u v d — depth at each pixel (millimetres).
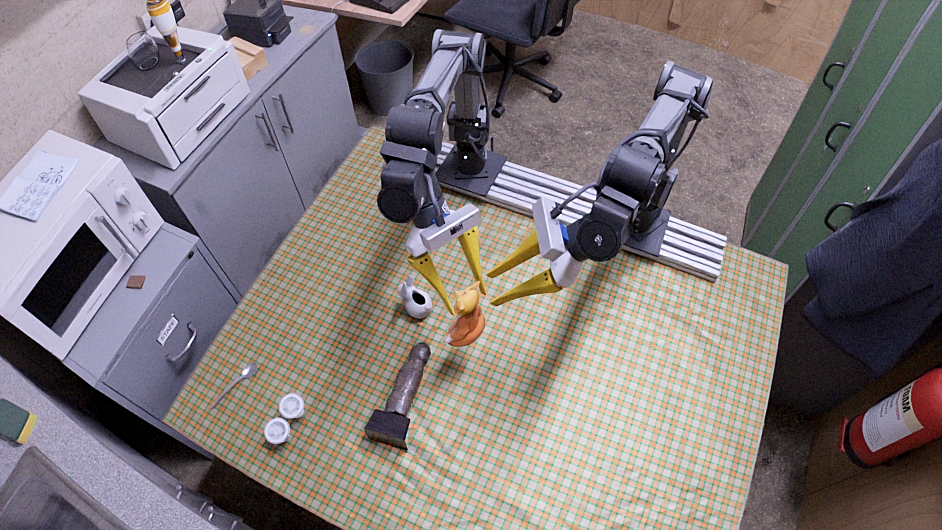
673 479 952
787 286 1390
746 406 1021
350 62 2805
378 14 1816
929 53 835
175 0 1539
